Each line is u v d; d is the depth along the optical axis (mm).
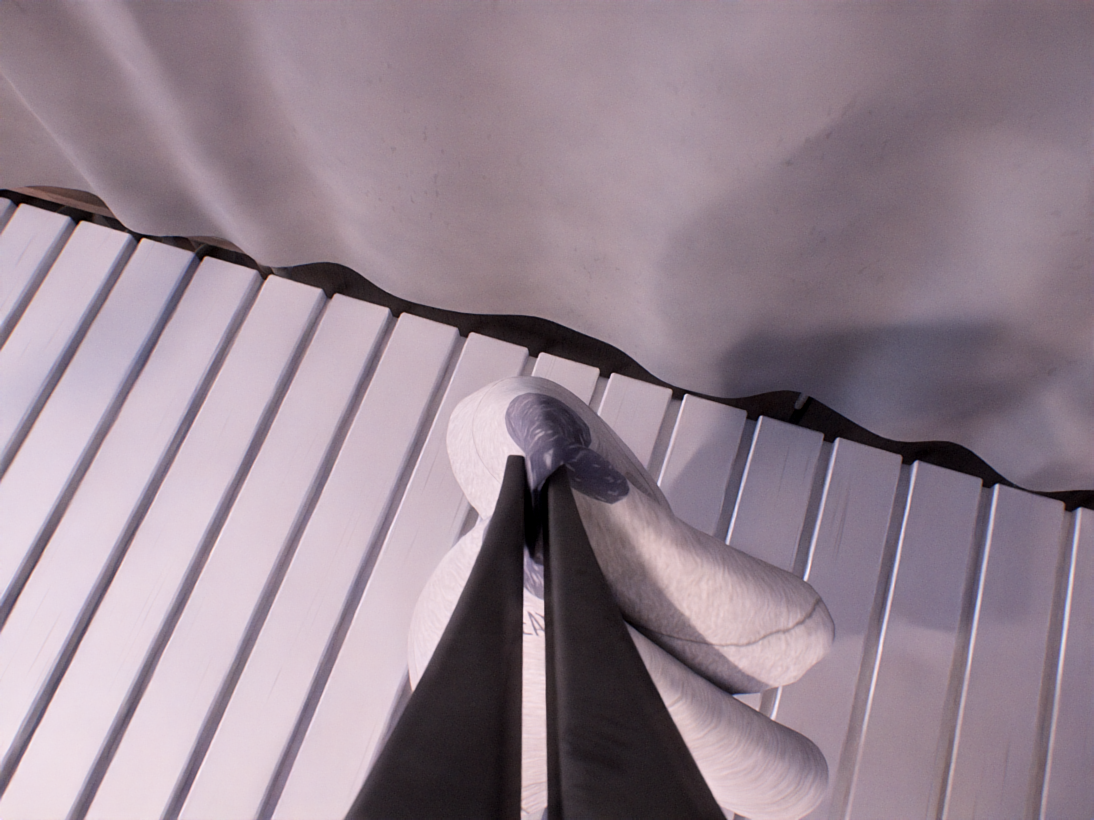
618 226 491
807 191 396
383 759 122
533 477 184
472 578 157
